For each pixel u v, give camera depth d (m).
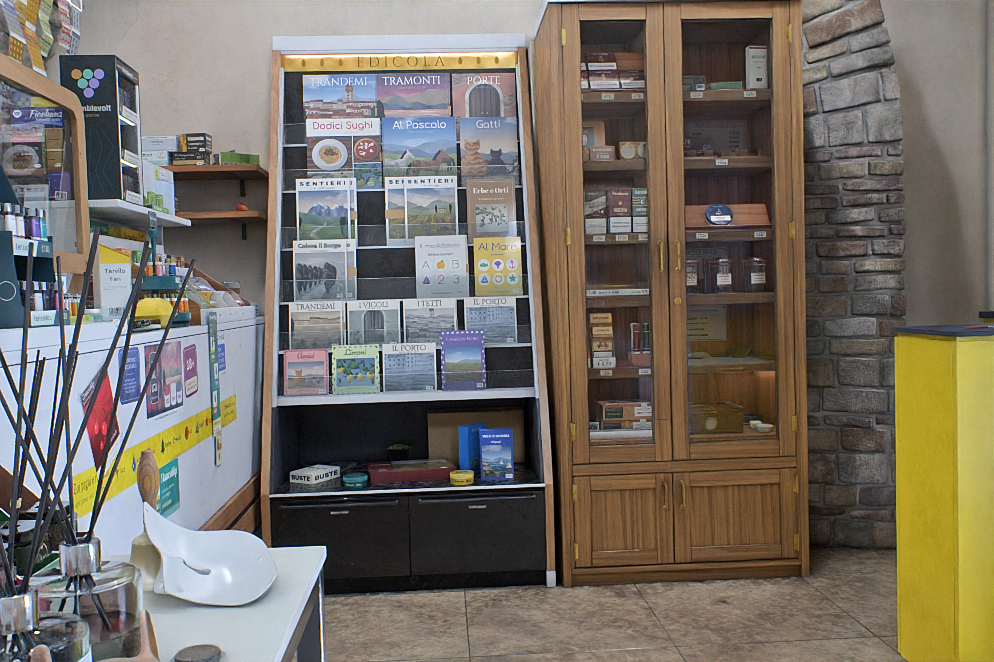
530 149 3.801
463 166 3.865
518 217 3.841
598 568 3.414
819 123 3.773
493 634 2.969
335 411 3.969
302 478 3.547
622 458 3.403
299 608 1.015
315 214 3.757
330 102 3.903
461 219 3.828
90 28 4.010
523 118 3.841
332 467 3.645
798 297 3.415
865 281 3.741
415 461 3.726
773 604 3.174
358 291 3.732
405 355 3.583
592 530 3.414
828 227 3.797
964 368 2.238
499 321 3.664
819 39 3.731
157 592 1.005
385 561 3.392
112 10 4.012
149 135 4.042
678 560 3.430
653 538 3.428
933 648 2.384
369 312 3.643
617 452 3.401
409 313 3.638
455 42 3.941
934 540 2.363
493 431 3.501
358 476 3.452
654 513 3.425
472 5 4.097
